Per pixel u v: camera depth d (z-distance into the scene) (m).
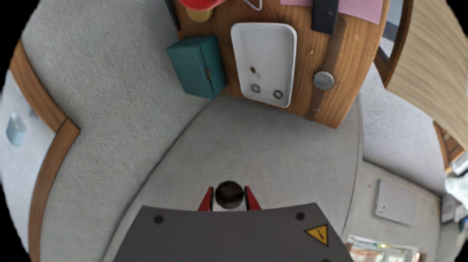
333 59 0.185
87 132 0.198
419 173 0.856
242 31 0.222
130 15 0.178
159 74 0.330
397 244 0.658
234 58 0.289
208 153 0.420
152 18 0.229
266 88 0.311
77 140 0.177
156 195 0.356
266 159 0.391
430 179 0.739
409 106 0.622
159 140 0.415
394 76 0.143
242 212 0.087
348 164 0.349
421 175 0.842
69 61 0.108
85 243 0.178
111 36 0.169
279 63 0.245
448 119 0.079
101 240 0.240
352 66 0.177
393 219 0.824
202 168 0.394
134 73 0.264
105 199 0.266
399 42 0.107
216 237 0.068
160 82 0.344
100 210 0.249
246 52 0.258
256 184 0.355
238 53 0.260
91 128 0.206
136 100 0.298
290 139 0.418
